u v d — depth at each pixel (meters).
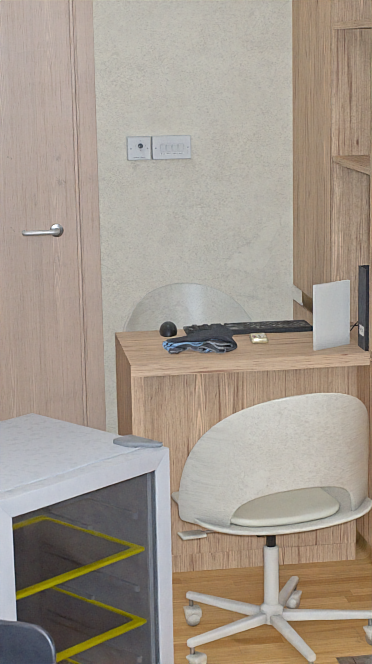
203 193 5.271
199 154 5.239
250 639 4.029
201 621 4.162
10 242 5.277
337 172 4.709
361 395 4.463
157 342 4.549
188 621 4.111
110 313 5.313
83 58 5.091
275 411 3.560
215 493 3.680
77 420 5.458
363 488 3.841
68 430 3.115
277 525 3.761
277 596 3.943
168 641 3.050
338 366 4.333
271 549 3.905
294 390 4.486
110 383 5.369
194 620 4.106
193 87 5.184
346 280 4.420
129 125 5.178
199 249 5.313
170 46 5.141
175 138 5.177
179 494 3.762
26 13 5.114
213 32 5.154
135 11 5.096
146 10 5.101
